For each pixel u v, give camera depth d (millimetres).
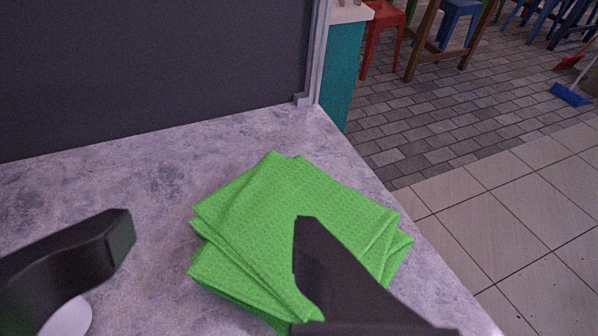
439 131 2119
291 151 722
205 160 682
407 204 1682
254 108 808
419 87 2466
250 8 633
